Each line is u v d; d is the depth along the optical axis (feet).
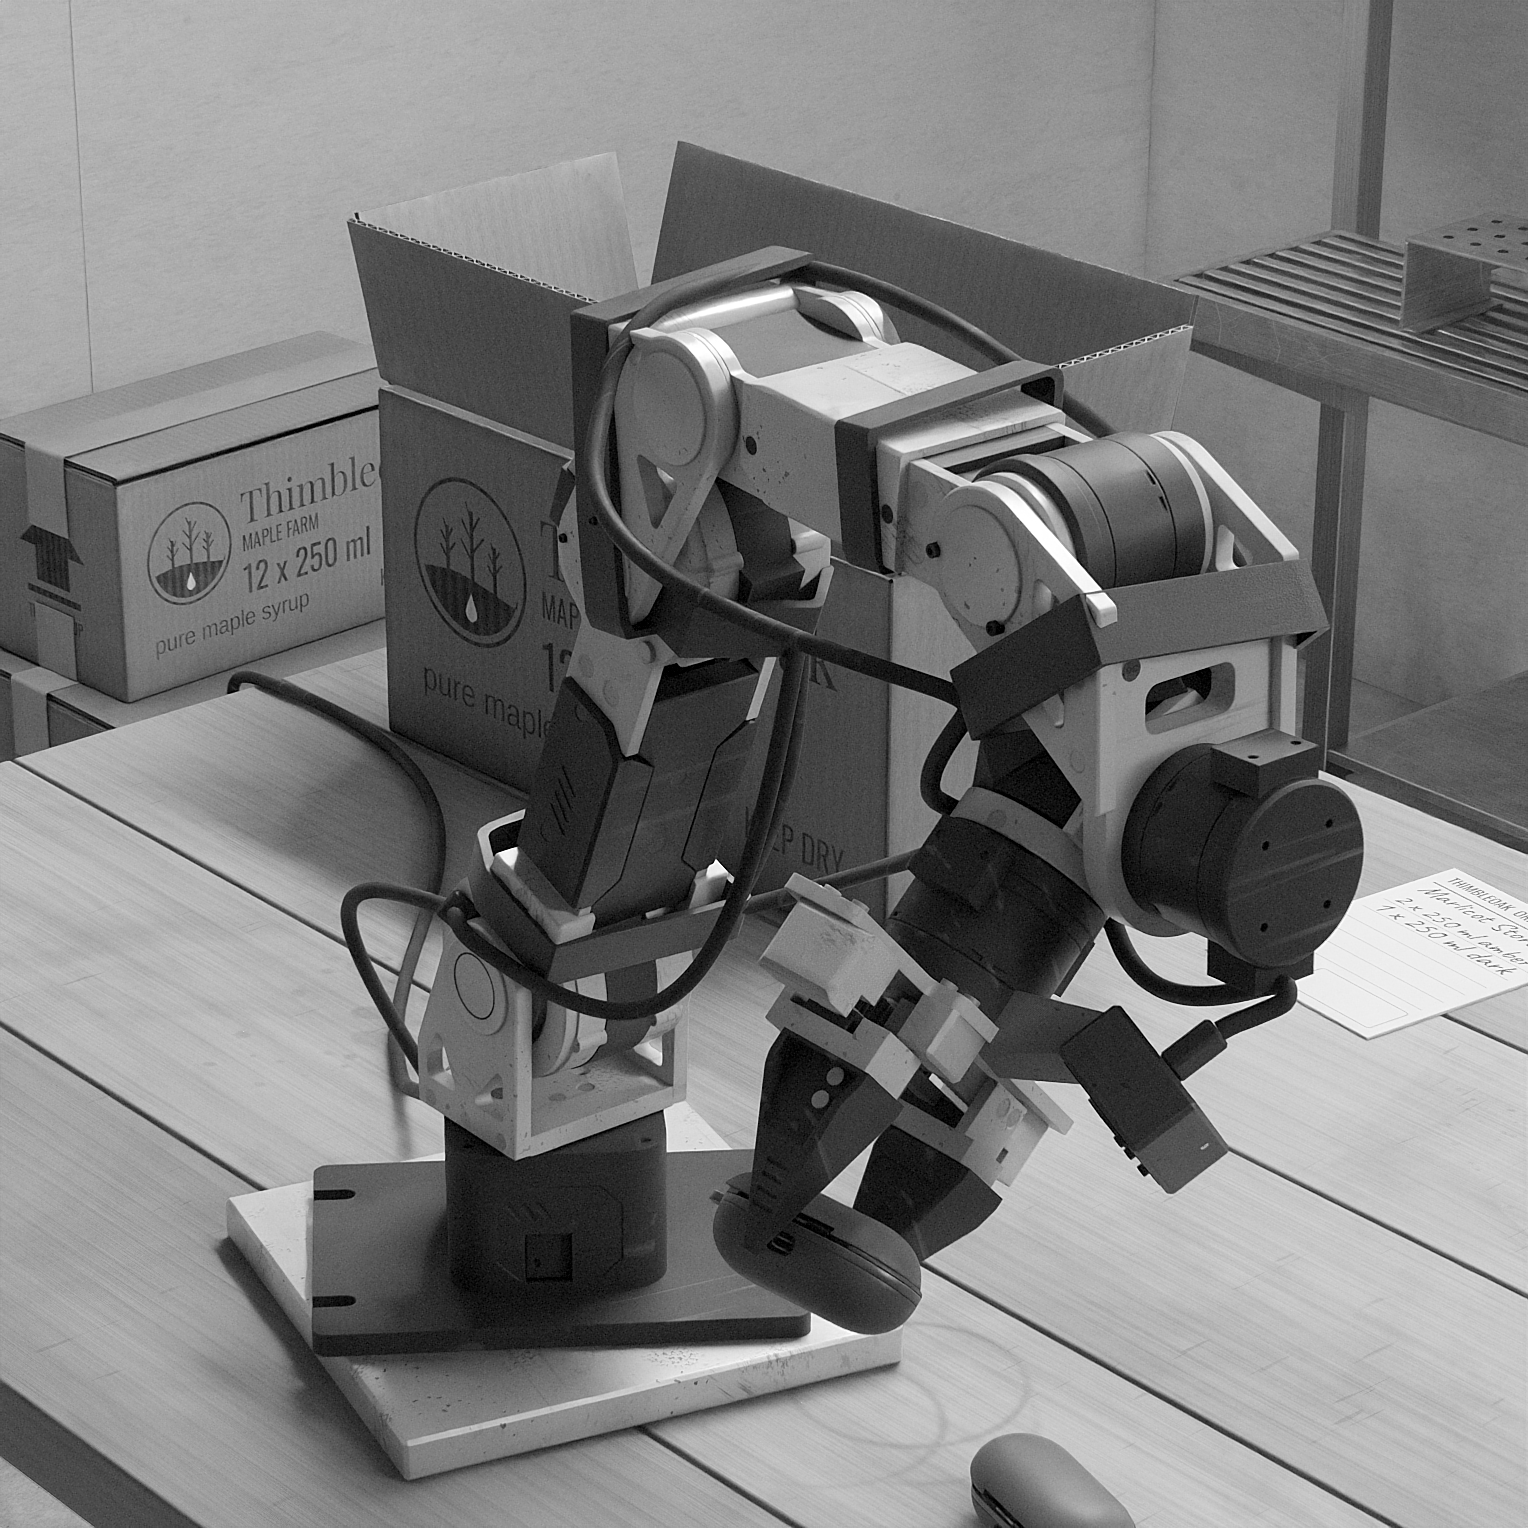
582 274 7.150
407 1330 5.271
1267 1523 5.059
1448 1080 6.056
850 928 4.170
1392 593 14.743
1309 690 12.836
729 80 13.699
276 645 11.549
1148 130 15.016
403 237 6.675
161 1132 5.900
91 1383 5.321
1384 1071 6.080
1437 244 11.215
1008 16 14.411
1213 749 4.222
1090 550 4.241
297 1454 5.180
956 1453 5.190
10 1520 10.269
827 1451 5.193
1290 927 4.249
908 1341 5.421
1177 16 14.790
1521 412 10.904
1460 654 14.584
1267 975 4.268
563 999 5.054
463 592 6.890
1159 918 4.351
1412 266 11.309
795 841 6.465
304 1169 5.809
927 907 4.363
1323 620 4.294
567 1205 5.310
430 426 6.833
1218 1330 5.448
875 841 6.333
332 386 11.657
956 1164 4.413
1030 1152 4.596
